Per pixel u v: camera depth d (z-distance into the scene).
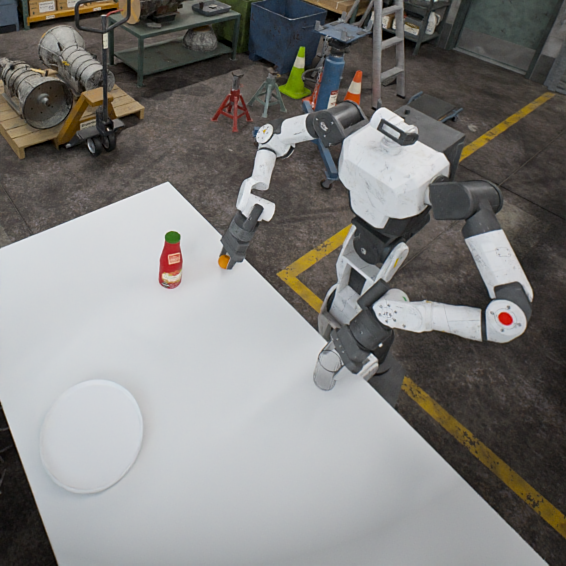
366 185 1.410
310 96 4.585
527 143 4.126
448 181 1.338
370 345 1.285
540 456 1.986
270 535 1.093
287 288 2.642
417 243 3.004
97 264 1.732
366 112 4.419
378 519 1.132
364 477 1.205
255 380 1.401
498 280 1.150
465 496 1.183
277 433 1.281
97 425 1.252
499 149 4.015
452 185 1.241
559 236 3.142
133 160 3.560
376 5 4.225
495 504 1.830
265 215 1.637
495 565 1.073
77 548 1.052
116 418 1.269
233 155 3.697
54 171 3.390
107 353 1.444
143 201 2.038
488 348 2.402
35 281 1.651
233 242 1.691
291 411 1.332
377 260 1.580
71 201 3.135
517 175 3.707
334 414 1.332
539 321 2.560
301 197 3.317
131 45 5.414
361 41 5.982
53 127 3.682
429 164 1.328
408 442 1.282
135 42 5.496
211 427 1.283
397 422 1.325
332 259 2.845
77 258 1.750
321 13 4.912
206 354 1.461
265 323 1.566
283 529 1.104
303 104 4.160
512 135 4.227
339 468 1.219
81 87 3.969
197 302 1.619
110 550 1.053
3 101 3.969
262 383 1.395
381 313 1.255
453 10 5.752
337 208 3.242
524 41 5.379
